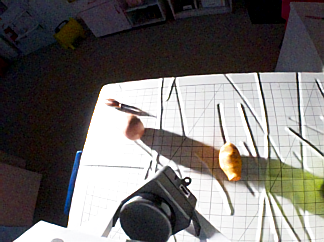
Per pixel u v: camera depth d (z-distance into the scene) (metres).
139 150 0.458
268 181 0.336
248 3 1.951
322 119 0.347
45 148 1.890
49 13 2.471
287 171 0.331
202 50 1.799
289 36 0.924
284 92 0.406
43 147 1.909
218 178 0.372
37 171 1.782
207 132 0.425
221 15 1.977
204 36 1.886
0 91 3.210
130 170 0.441
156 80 0.542
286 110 0.386
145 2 1.976
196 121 0.446
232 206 0.338
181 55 1.851
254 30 1.728
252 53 1.605
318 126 0.344
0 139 2.364
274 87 0.420
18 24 2.639
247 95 0.434
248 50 1.634
